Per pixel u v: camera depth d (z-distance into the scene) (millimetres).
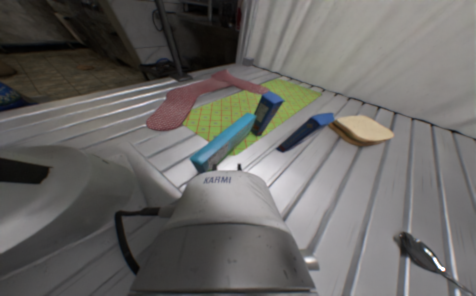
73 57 2183
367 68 378
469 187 237
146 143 237
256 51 545
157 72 956
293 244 53
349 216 182
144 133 253
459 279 146
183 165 213
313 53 428
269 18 433
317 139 285
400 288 140
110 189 127
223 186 82
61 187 99
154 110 306
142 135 249
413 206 200
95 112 282
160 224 156
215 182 86
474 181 244
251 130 270
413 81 344
